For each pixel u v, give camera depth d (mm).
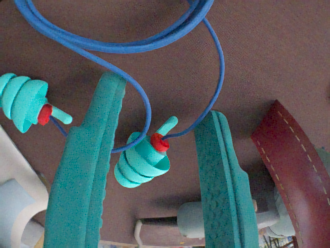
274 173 108
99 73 93
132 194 170
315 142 158
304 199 84
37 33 70
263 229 353
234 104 116
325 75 105
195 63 96
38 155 126
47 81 89
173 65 95
